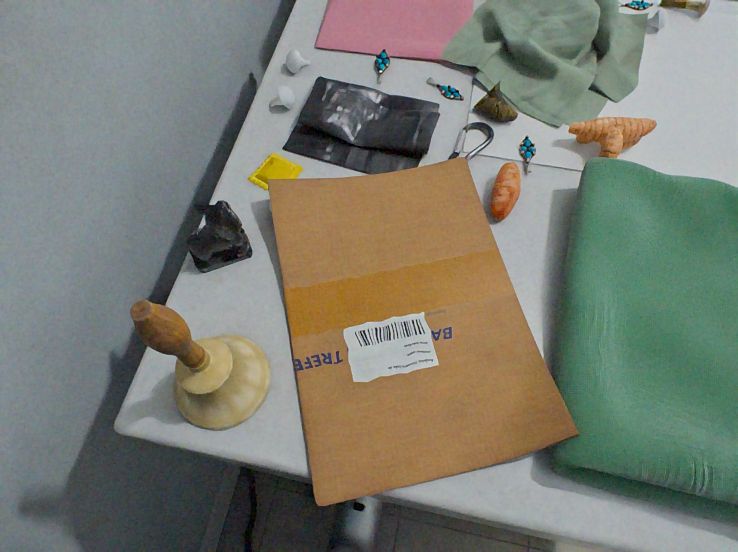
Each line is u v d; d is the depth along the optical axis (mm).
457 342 410
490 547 1180
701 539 348
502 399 385
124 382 658
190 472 953
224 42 758
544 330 419
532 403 374
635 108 530
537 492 362
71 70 464
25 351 473
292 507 1221
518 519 355
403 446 373
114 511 695
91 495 631
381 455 370
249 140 515
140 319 255
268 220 470
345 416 383
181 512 945
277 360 408
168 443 381
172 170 677
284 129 522
